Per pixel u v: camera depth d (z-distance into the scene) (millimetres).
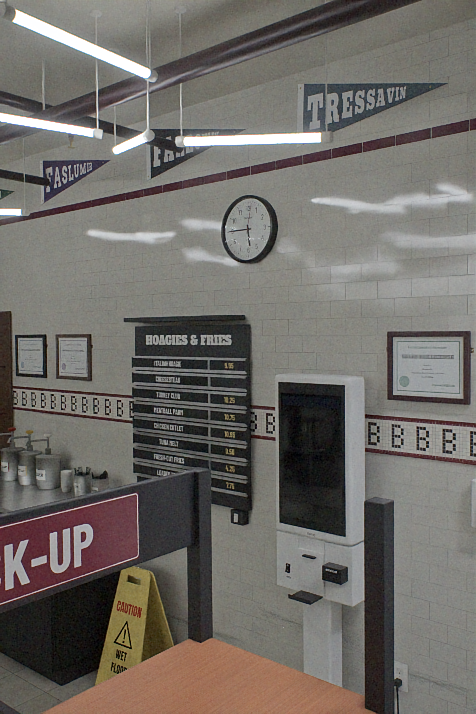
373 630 892
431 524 2686
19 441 4585
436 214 2630
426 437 2684
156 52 2790
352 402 2678
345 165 2884
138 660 3381
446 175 2599
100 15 2438
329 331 2963
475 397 2555
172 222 3569
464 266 2565
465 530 2597
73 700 931
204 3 2378
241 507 3275
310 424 2790
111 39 2662
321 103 2946
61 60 2862
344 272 2904
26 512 860
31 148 4217
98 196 3956
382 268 2788
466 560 2599
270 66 2949
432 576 2691
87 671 3660
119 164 3827
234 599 3375
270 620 3231
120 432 3899
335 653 2835
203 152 3409
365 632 900
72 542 914
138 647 3400
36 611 3541
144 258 3718
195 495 1095
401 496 2766
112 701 927
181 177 3515
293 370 3095
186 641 1105
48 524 885
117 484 3932
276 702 921
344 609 2961
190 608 1111
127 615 3488
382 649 884
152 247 3674
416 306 2696
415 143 2676
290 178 3070
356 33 2630
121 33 2609
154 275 3671
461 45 2545
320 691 947
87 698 935
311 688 956
